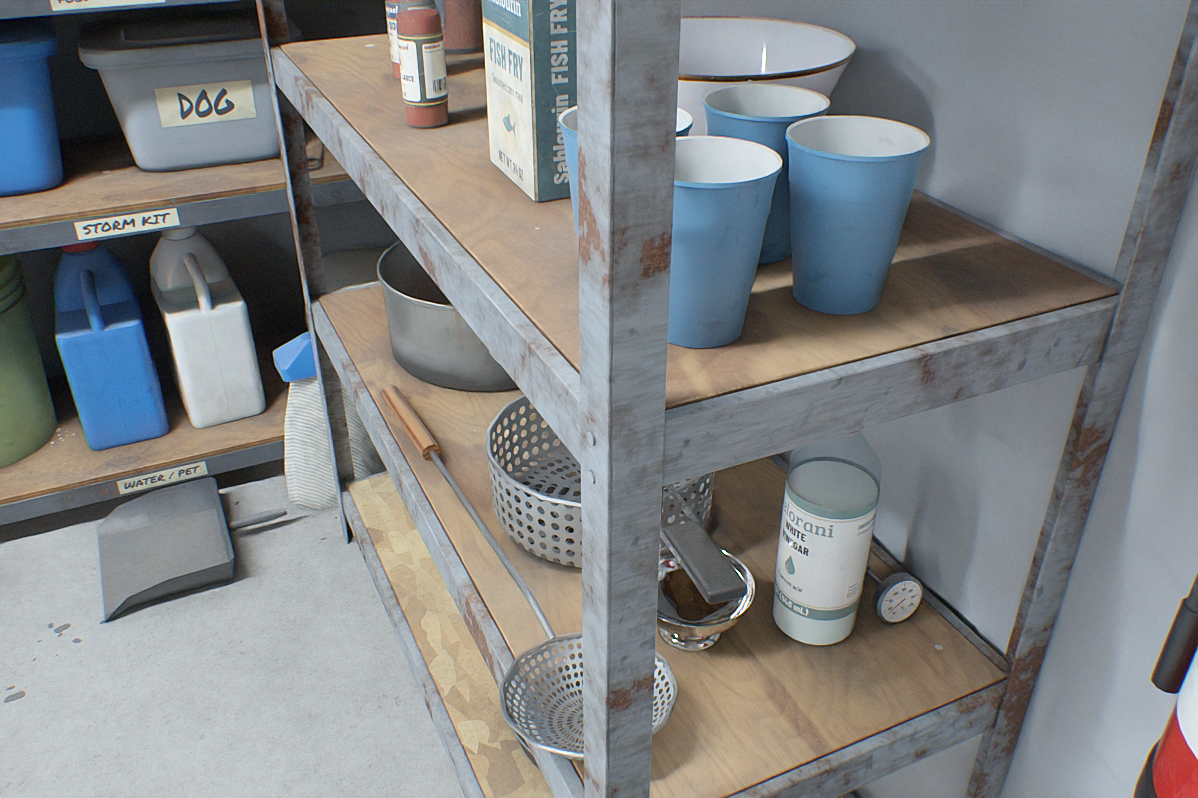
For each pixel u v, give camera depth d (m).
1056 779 0.972
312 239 1.644
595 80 0.496
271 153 1.892
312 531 1.947
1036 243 0.851
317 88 1.270
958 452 0.996
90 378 1.907
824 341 0.688
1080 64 0.775
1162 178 0.690
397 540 1.735
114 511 1.942
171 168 1.837
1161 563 0.808
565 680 0.959
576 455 0.653
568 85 0.872
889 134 0.717
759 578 1.082
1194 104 0.669
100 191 1.760
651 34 0.480
